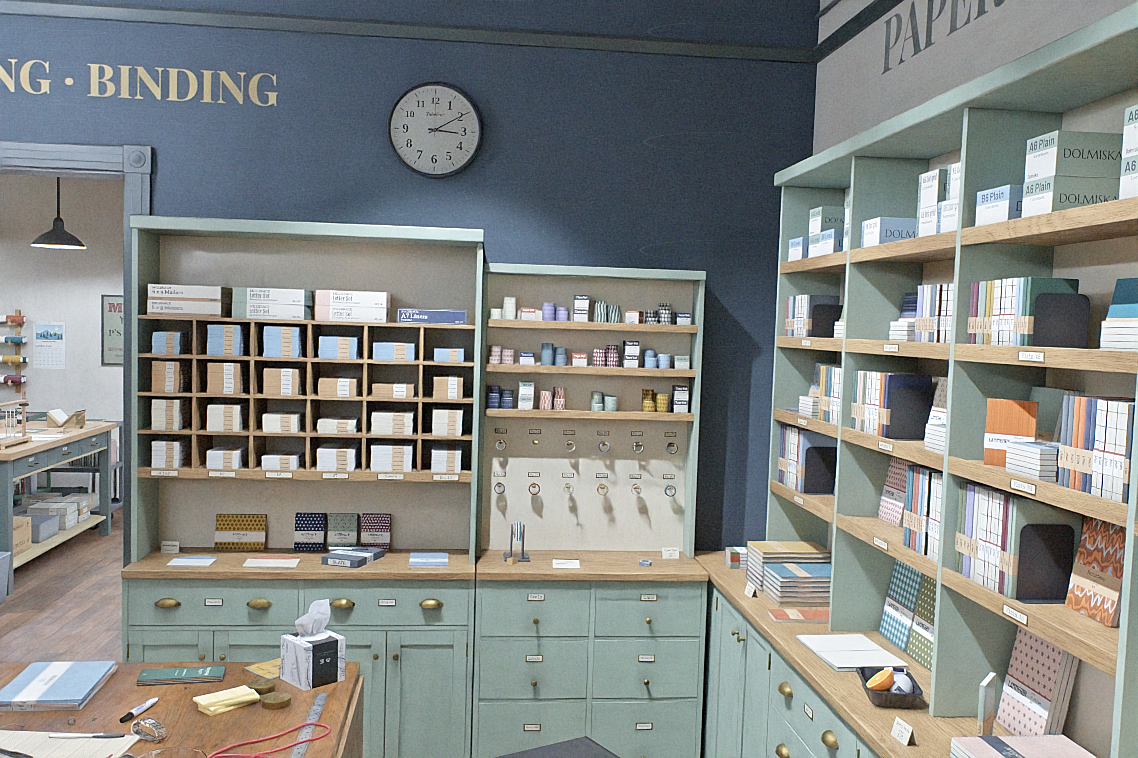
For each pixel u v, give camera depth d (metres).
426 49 3.824
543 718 3.666
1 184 9.001
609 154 3.924
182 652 3.520
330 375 3.845
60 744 2.001
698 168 3.964
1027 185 2.079
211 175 3.774
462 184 3.873
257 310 3.574
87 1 3.686
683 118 3.944
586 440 3.958
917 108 2.445
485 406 3.907
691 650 3.706
